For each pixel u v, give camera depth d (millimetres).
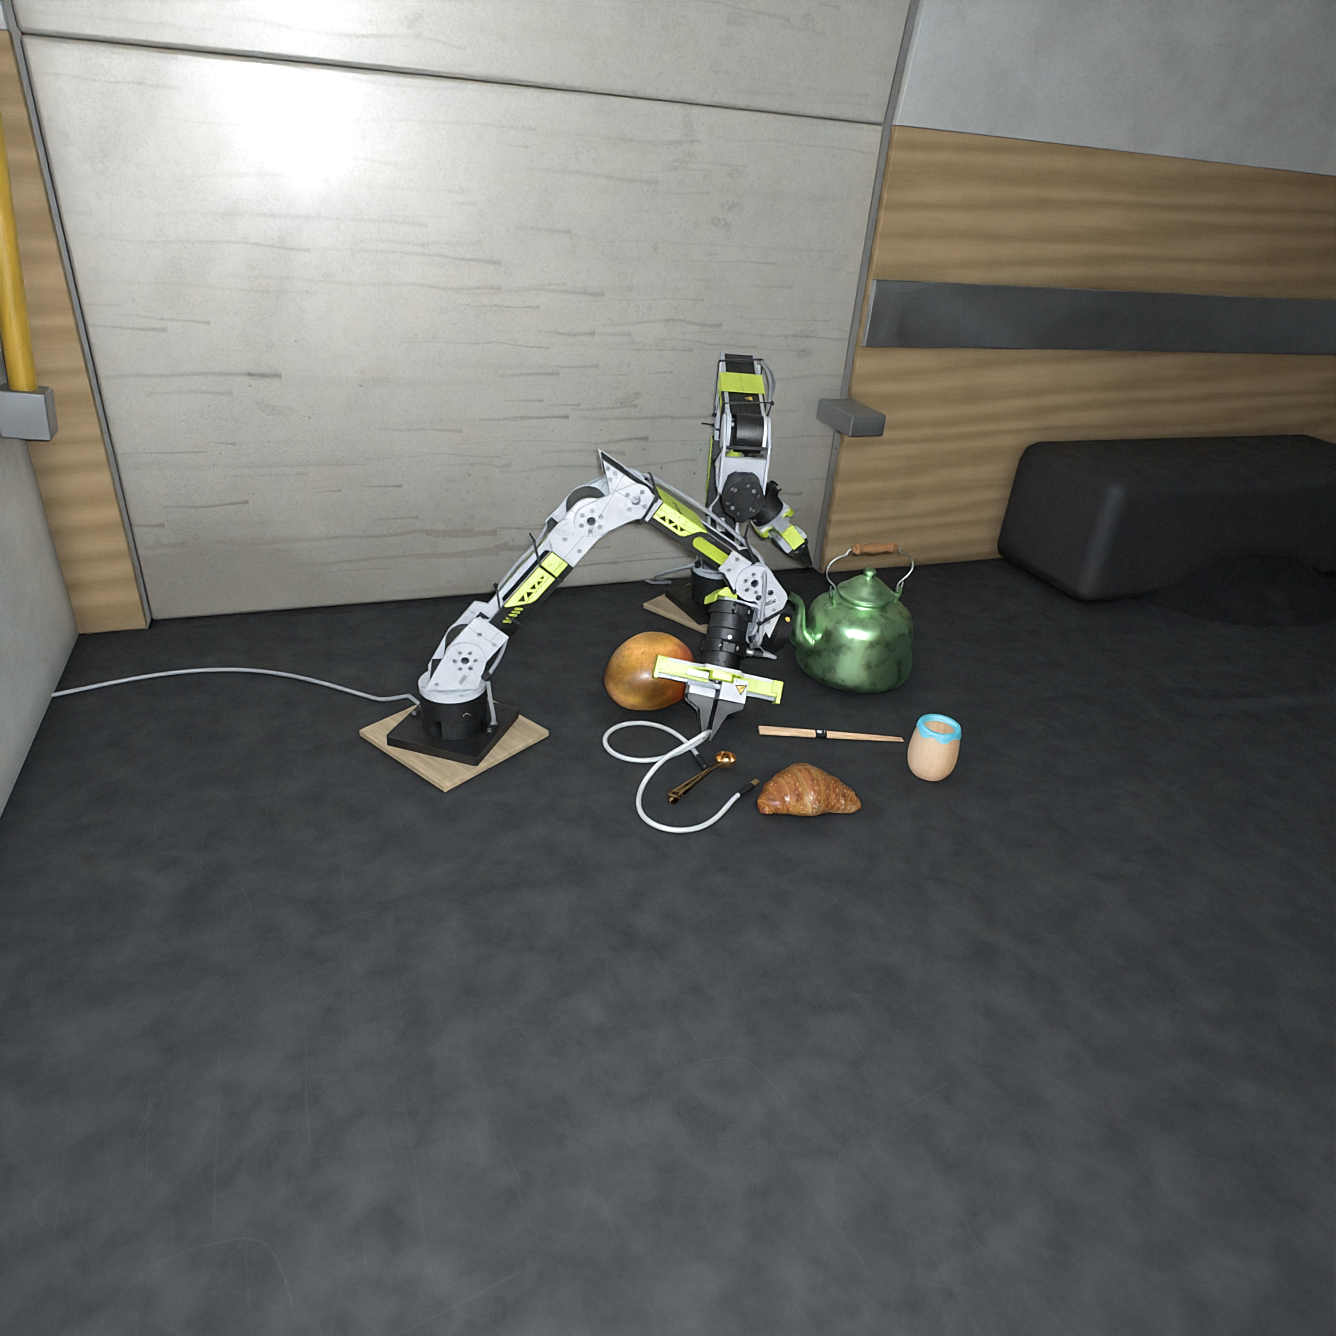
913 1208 754
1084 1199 771
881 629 1457
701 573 1687
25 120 1167
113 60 1191
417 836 1119
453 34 1300
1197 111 1734
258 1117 782
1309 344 2124
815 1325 671
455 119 1357
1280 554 2030
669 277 1581
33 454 1351
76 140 1217
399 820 1143
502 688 1445
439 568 1693
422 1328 650
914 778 1307
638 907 1039
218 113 1256
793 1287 693
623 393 1653
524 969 947
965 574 2024
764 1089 843
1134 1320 689
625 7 1350
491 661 1519
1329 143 1878
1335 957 1048
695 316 1630
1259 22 1668
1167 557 1904
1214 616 1902
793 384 1762
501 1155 769
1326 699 1618
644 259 1551
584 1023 893
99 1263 671
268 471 1507
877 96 1548
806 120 1533
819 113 1534
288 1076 819
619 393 1650
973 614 1834
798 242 1630
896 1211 750
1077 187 1735
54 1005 866
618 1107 816
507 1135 785
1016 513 2034
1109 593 1900
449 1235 708
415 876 1057
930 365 1813
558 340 1567
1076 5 1539
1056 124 1655
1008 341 1832
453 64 1321
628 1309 671
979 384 1876
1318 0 1680
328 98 1291
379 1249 695
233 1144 759
